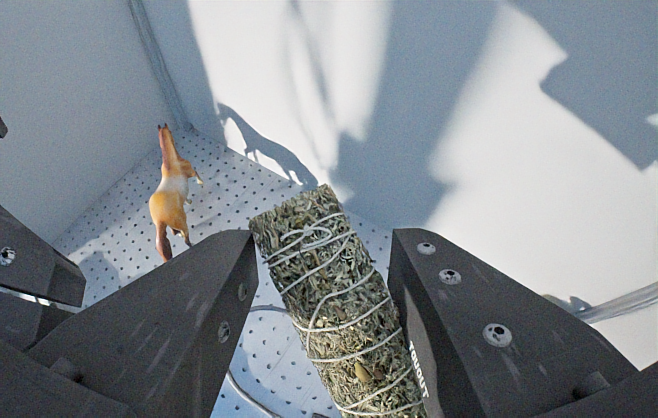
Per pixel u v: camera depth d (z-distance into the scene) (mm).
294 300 73
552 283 255
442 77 210
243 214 472
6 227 54
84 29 356
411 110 254
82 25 350
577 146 156
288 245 78
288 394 272
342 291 69
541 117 168
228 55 371
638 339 126
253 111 431
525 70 158
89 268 399
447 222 324
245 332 334
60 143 395
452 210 304
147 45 460
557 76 142
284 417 251
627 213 142
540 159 189
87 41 370
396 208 374
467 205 283
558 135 165
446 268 60
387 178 344
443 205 309
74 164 434
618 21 90
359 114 302
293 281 76
